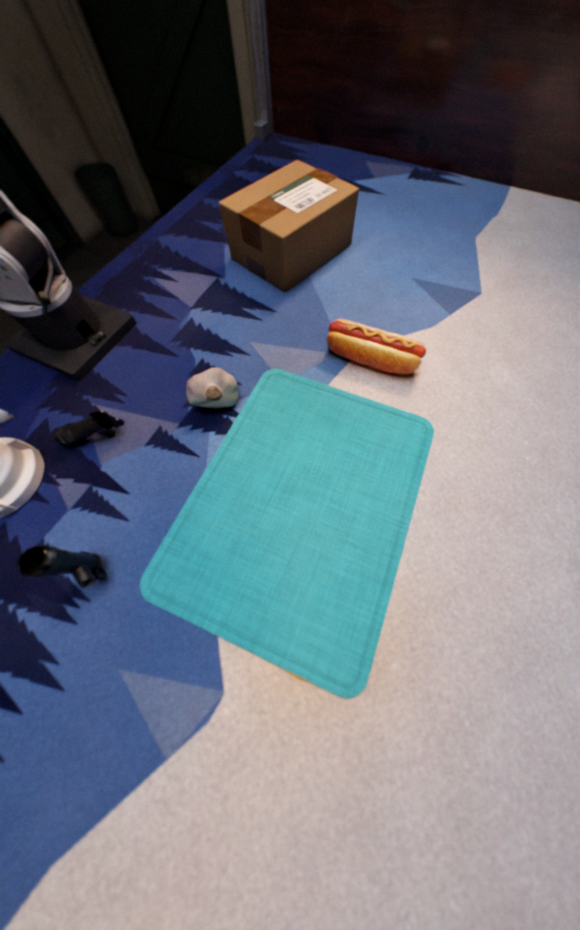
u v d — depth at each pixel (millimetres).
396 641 297
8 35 1208
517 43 508
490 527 345
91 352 428
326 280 522
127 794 249
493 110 579
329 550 331
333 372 437
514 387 429
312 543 334
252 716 271
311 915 223
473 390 426
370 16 547
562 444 392
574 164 594
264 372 436
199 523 341
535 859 236
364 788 252
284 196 466
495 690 281
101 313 461
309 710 274
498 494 362
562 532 344
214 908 224
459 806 248
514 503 358
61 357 424
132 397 415
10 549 329
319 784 253
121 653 290
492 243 571
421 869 233
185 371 435
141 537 336
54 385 422
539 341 467
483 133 610
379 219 601
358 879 231
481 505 356
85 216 1711
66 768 256
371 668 288
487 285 521
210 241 564
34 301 361
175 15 1106
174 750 261
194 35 1139
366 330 405
